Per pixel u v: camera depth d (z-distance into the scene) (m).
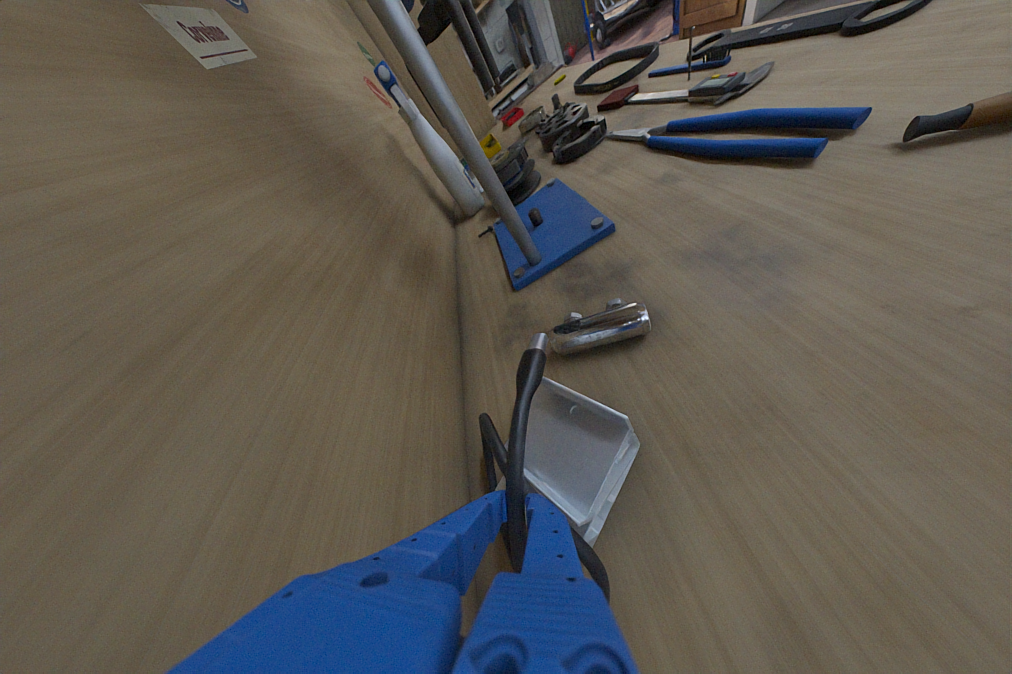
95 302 0.073
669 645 0.100
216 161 0.130
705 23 2.293
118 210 0.087
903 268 0.119
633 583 0.116
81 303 0.071
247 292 0.116
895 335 0.109
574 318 0.205
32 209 0.070
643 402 0.157
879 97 0.172
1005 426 0.083
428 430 0.184
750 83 0.252
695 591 0.104
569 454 0.106
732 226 0.185
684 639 0.099
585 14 3.137
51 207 0.073
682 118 0.297
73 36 0.097
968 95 0.141
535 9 1.694
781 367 0.127
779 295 0.144
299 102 0.229
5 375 0.056
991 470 0.080
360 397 0.146
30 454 0.055
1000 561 0.072
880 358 0.109
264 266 0.129
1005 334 0.092
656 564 0.115
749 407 0.126
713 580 0.103
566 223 0.292
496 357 0.254
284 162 0.176
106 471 0.063
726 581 0.101
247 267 0.121
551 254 0.276
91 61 0.099
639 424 0.152
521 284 0.285
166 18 0.140
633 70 0.449
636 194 0.268
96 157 0.088
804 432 0.111
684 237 0.204
